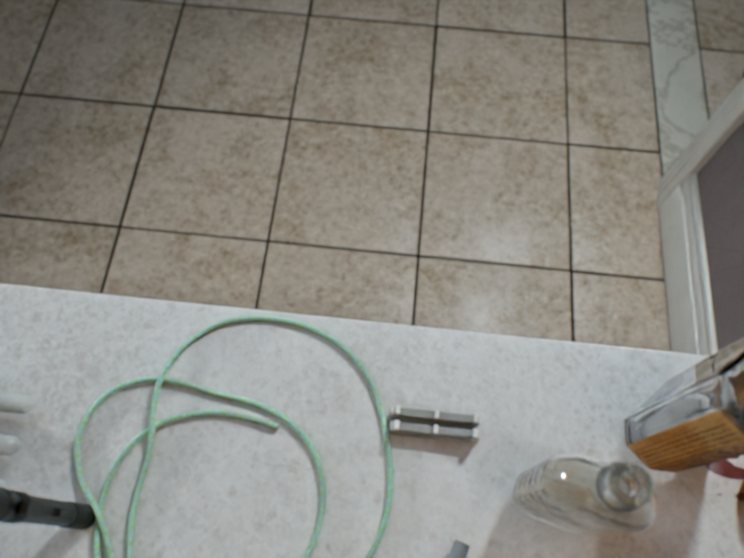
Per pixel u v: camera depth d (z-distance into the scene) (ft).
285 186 4.597
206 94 4.911
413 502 1.403
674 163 4.401
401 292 4.282
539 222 4.498
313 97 4.908
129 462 1.432
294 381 1.507
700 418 1.135
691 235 4.037
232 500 1.402
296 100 4.896
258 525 1.383
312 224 4.478
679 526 1.388
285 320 1.552
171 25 5.178
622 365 1.528
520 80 4.988
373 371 1.518
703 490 1.418
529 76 5.004
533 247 4.422
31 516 1.120
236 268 4.342
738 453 1.160
